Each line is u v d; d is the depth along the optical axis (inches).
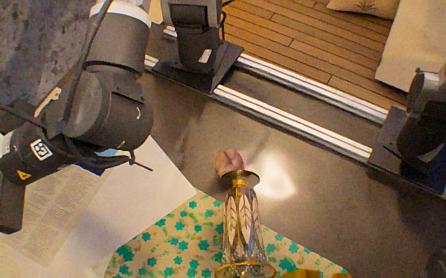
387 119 29.47
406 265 25.00
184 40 30.19
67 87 15.17
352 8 75.79
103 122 14.46
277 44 74.04
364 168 28.68
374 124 30.54
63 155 15.60
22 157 16.20
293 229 26.62
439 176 26.93
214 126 31.01
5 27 27.10
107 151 30.08
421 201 27.18
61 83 33.87
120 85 14.71
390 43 58.42
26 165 16.56
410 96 24.61
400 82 62.56
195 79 32.07
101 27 15.14
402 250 25.52
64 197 28.27
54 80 33.53
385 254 25.45
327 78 69.56
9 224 16.33
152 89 33.09
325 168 28.82
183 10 28.25
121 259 25.95
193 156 29.74
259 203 27.67
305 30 75.66
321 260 25.42
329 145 29.40
